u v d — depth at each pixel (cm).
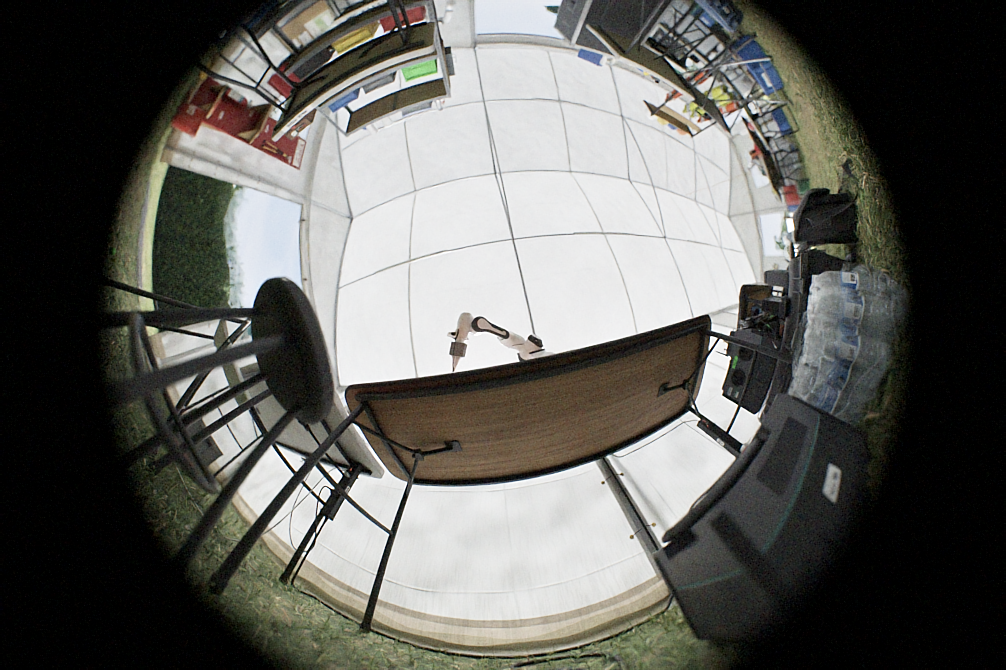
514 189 256.3
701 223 264.4
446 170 244.8
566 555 30.7
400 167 221.5
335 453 58.4
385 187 237.2
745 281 242.3
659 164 234.7
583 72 115.3
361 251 239.9
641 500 41.3
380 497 56.2
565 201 250.9
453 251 236.7
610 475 58.7
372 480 65.9
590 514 44.6
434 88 74.9
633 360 58.0
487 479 66.0
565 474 67.7
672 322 222.6
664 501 35.6
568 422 61.5
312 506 34.5
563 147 234.1
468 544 39.0
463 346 110.3
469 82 136.2
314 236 162.9
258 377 16.0
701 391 81.0
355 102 101.1
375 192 237.4
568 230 243.0
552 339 218.6
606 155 240.1
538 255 235.4
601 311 222.6
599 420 62.9
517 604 15.2
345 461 59.7
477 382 53.9
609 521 38.7
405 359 213.0
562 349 217.0
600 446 67.0
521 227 243.1
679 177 245.5
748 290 57.1
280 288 16.0
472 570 28.1
